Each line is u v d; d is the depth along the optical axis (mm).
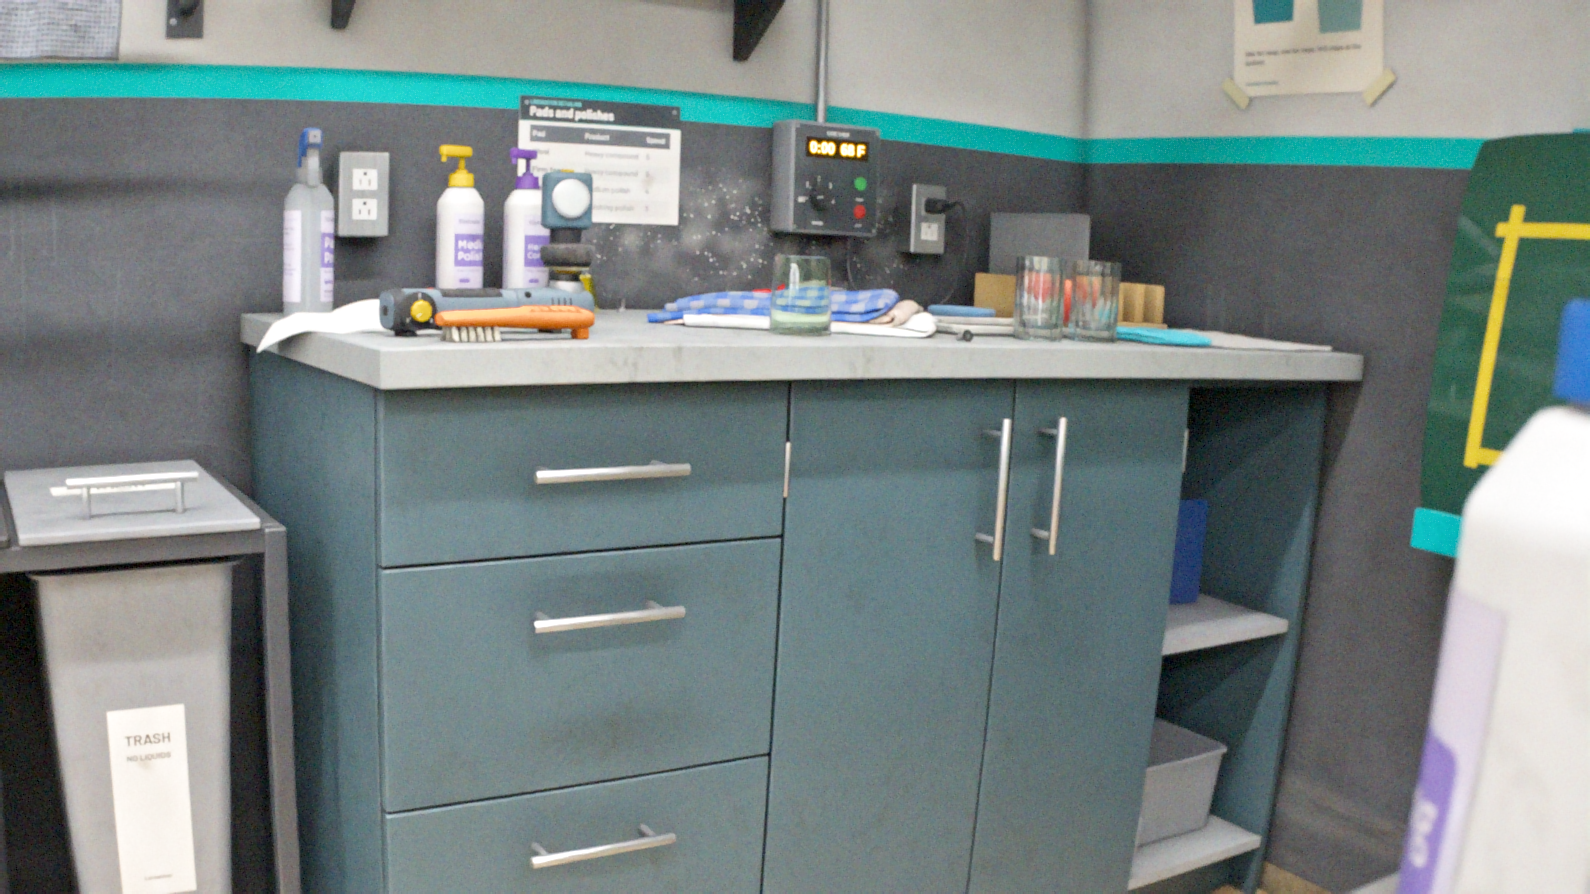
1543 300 1528
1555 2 1561
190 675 1480
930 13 2223
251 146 1789
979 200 2342
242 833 1980
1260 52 2039
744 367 1440
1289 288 2053
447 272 1847
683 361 1406
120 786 1472
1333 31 1906
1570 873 201
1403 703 1912
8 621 1770
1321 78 1941
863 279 2266
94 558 1364
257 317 1745
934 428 1615
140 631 1443
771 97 2122
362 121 1850
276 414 1706
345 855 1564
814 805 1649
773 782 1614
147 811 1493
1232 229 2144
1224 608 2133
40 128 1660
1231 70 2101
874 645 1639
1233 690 2177
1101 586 1798
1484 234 1614
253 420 1833
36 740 1817
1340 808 2025
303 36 1787
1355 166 1909
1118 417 1751
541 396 1385
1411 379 1864
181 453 1834
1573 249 1492
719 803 1585
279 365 1677
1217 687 2208
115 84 1691
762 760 1600
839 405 1547
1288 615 2066
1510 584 209
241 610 1915
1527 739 206
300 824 1763
